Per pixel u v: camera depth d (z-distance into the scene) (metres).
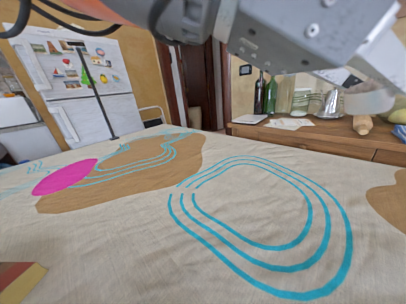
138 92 1.873
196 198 0.406
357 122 0.568
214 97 3.151
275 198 0.377
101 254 0.287
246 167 0.529
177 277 0.239
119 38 1.597
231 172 0.508
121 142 0.971
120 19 0.137
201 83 3.177
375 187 0.377
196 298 0.213
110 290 0.232
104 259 0.277
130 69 1.746
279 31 0.086
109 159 0.724
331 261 0.238
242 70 1.157
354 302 0.193
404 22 0.602
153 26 0.093
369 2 0.076
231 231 0.304
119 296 0.224
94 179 0.558
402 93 0.124
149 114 2.049
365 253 0.244
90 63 1.001
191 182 0.478
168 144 0.842
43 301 0.227
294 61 0.117
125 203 0.416
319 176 0.441
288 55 0.111
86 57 0.979
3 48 1.095
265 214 0.335
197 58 2.994
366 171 0.440
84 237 0.326
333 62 0.090
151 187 0.474
